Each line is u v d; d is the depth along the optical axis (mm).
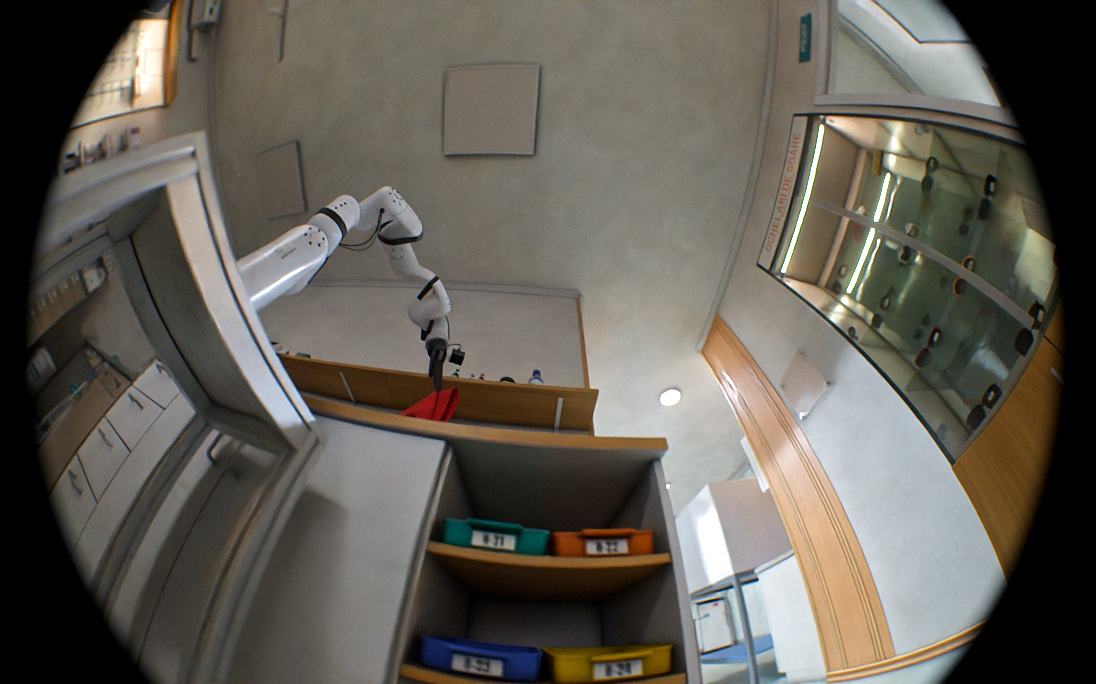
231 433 308
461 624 501
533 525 714
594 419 3043
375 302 1970
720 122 1406
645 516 484
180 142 88
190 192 119
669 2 955
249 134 1338
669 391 2737
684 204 1774
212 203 147
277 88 1169
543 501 616
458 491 535
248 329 220
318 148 1538
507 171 1726
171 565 134
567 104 1457
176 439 242
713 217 1800
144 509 129
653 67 1259
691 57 1175
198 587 142
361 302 1962
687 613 272
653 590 371
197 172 120
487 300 2074
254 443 307
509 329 1782
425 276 825
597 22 1111
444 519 400
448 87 1362
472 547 369
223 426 300
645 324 2350
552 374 1472
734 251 1912
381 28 1068
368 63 1216
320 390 1166
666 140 1537
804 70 826
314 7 824
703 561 1705
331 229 507
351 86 1299
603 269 2100
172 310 211
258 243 1952
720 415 2986
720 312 2141
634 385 2743
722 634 2443
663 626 301
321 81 1229
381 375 1072
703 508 1915
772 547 1411
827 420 993
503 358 1549
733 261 1943
